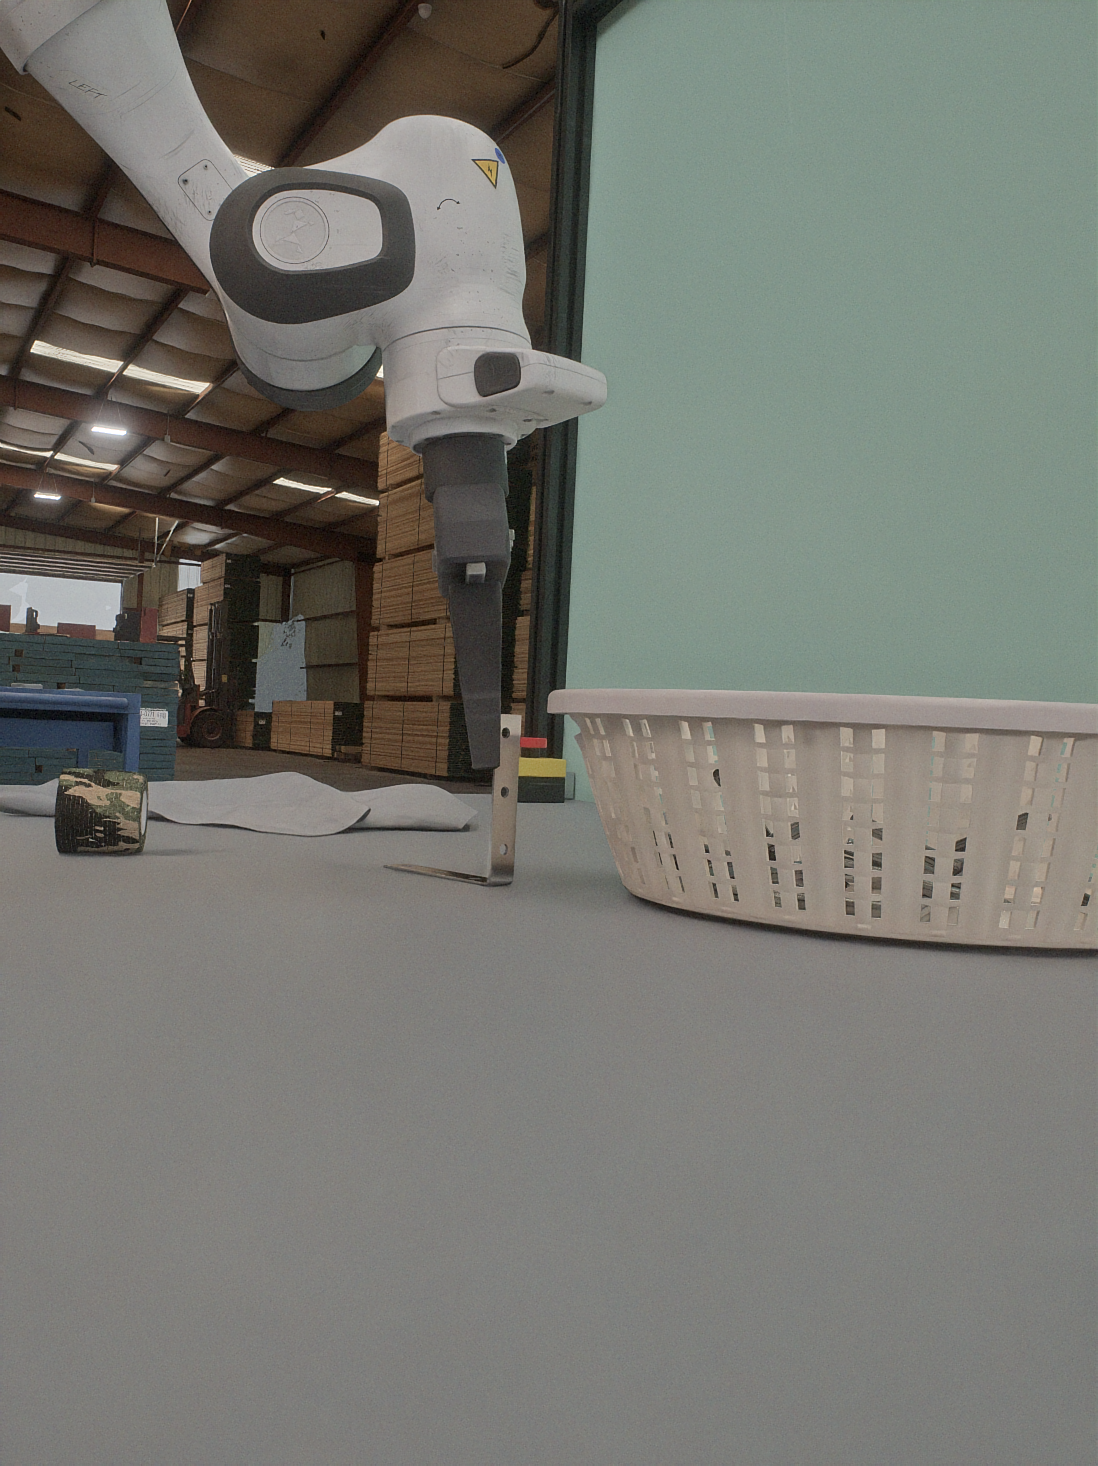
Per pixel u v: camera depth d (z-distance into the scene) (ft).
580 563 5.609
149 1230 0.767
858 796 1.923
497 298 2.399
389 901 2.195
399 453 68.495
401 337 2.388
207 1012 1.327
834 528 4.134
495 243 2.392
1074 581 3.299
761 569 4.464
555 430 5.629
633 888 2.313
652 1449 0.559
